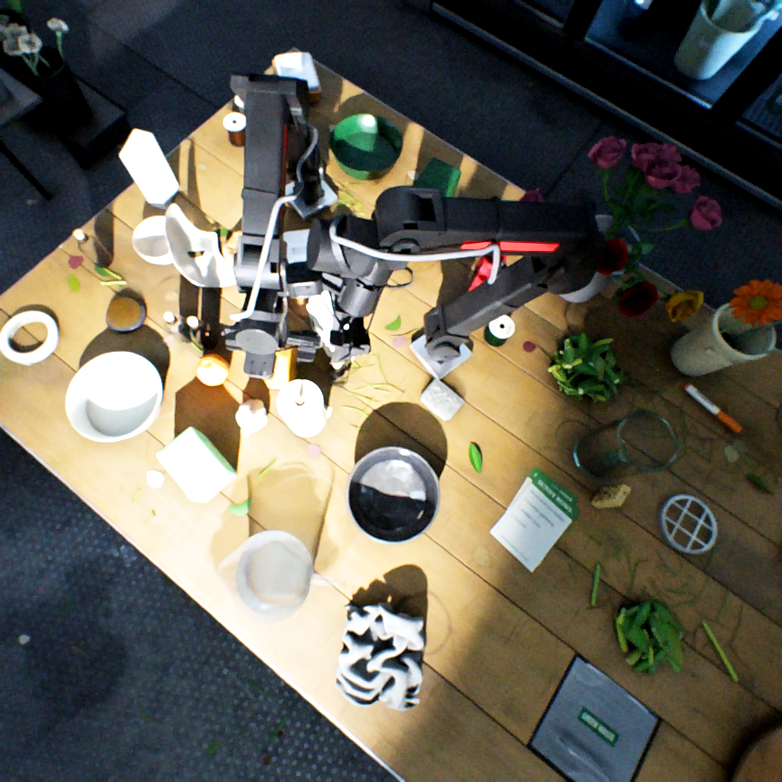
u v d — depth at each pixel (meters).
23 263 1.969
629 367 0.983
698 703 0.795
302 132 0.766
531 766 0.755
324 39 2.455
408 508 0.862
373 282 0.602
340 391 0.934
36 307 0.955
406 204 0.515
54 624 1.563
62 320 0.950
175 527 0.839
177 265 0.904
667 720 0.785
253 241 0.644
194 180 1.072
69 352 0.930
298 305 0.988
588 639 0.817
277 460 0.885
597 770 0.733
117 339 0.943
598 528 0.877
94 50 2.356
